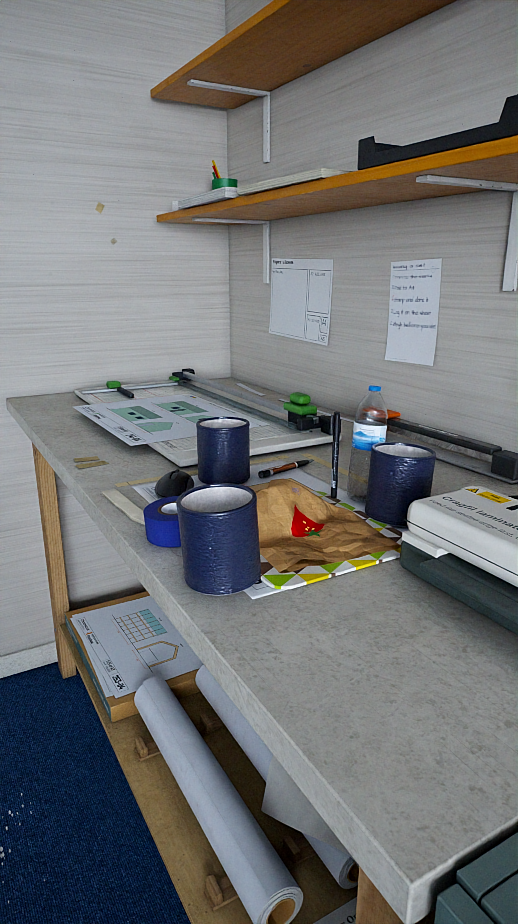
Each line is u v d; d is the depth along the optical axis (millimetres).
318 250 1532
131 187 1750
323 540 788
